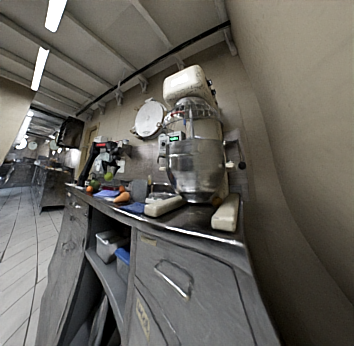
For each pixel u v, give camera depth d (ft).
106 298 1.960
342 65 0.685
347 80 0.682
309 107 0.927
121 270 1.750
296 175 1.374
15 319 2.686
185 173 1.624
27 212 6.576
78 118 9.473
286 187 1.742
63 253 2.435
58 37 3.979
